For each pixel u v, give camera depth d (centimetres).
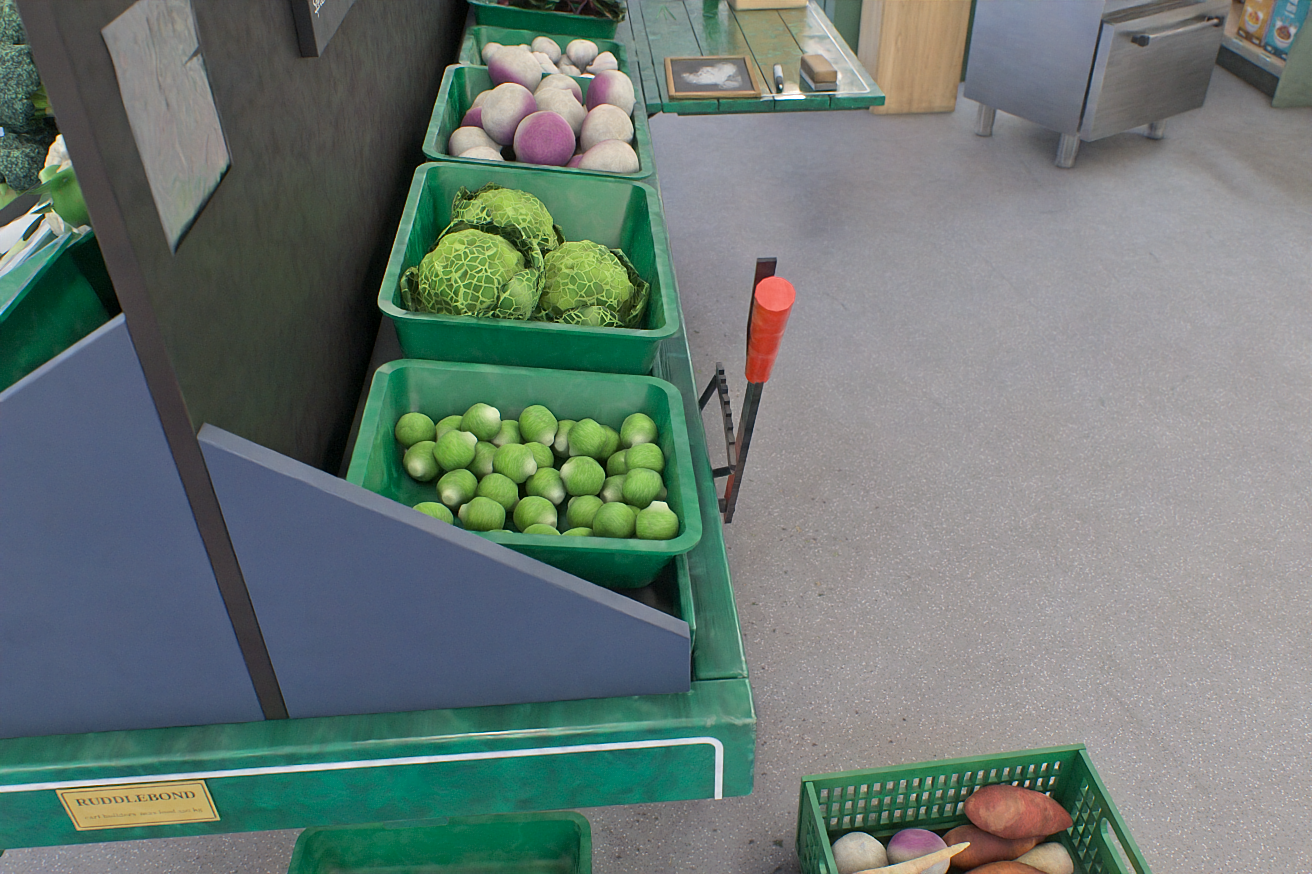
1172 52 345.6
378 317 124.8
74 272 88.4
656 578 90.7
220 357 72.6
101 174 57.3
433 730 82.2
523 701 84.0
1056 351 265.7
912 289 292.8
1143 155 368.7
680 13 249.4
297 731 82.3
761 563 204.8
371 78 128.3
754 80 206.1
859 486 223.4
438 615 77.9
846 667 183.4
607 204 138.5
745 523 214.4
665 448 99.6
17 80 129.8
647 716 83.0
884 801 161.7
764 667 183.6
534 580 76.6
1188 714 174.2
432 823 93.8
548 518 92.6
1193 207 333.5
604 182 137.2
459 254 107.4
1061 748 148.5
